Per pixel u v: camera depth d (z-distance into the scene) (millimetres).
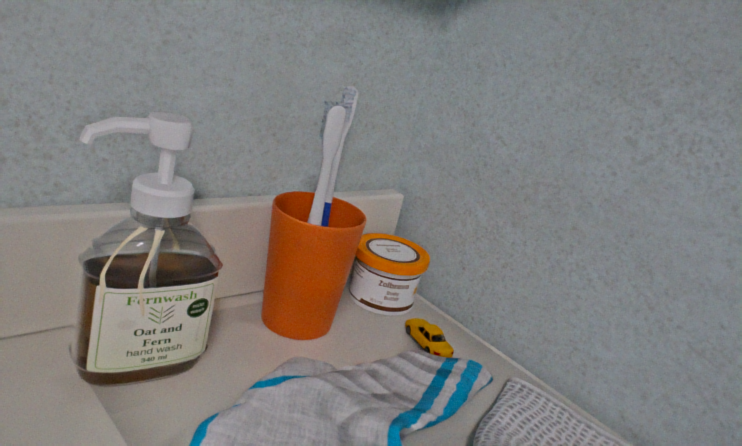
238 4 460
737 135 425
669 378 466
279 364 463
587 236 502
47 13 388
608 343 496
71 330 451
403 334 543
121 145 446
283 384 396
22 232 406
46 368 411
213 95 475
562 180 515
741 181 425
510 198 551
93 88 420
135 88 437
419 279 574
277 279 483
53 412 378
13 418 369
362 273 563
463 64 580
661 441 474
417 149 628
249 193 531
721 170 433
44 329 442
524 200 541
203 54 458
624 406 492
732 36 425
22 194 419
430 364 484
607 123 485
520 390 487
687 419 460
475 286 586
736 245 430
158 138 369
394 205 624
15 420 367
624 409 492
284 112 522
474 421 454
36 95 401
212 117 481
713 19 432
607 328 496
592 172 496
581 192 503
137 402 398
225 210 495
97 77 419
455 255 601
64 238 424
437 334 520
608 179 487
